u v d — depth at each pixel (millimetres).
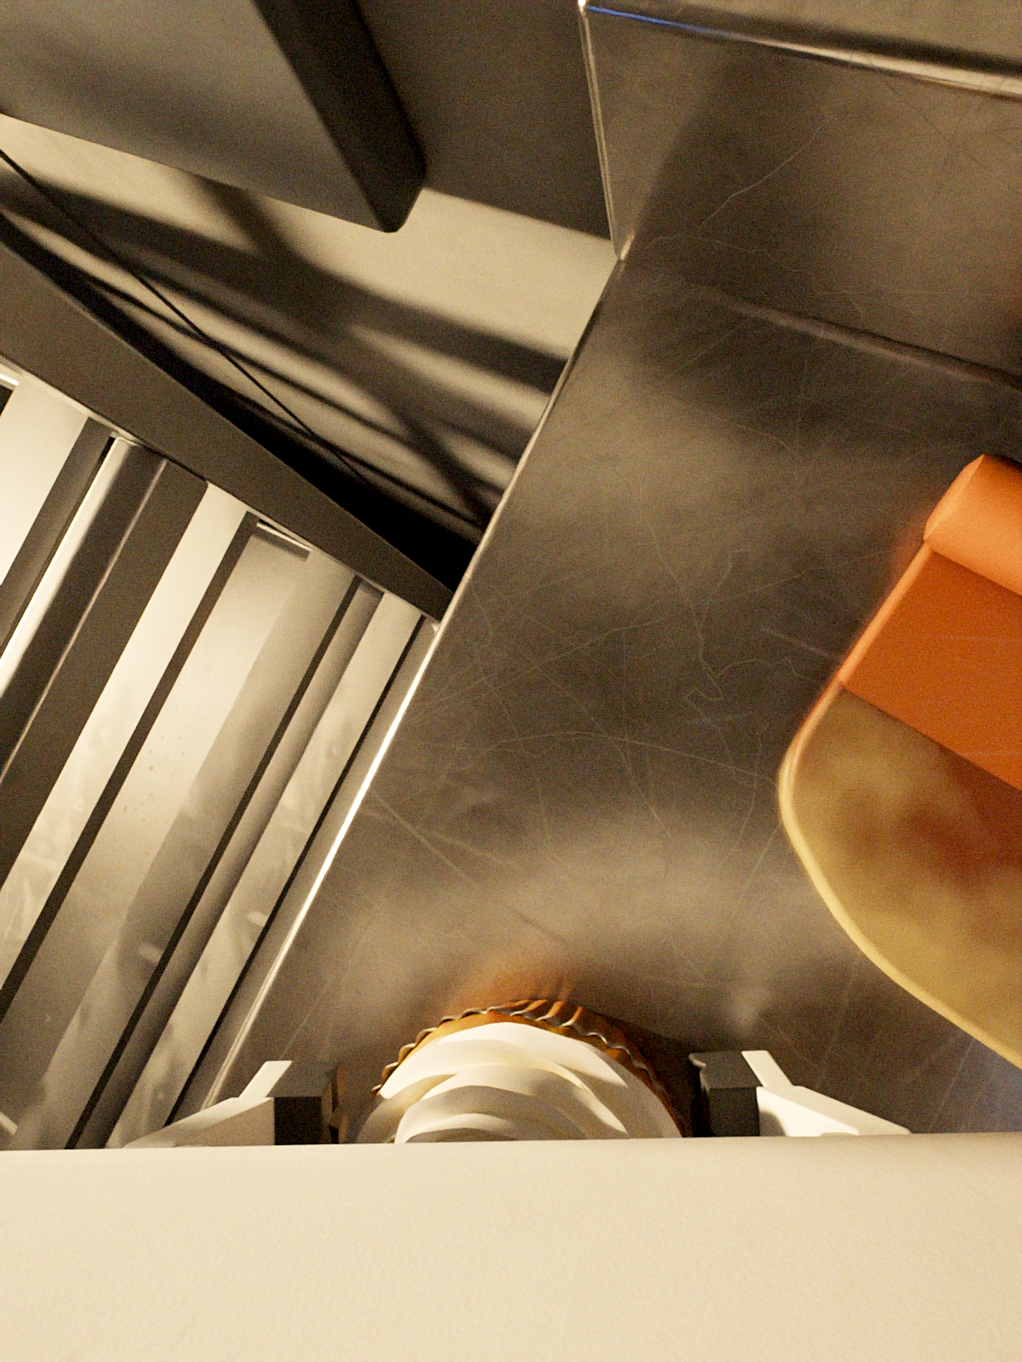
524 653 184
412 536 1039
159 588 376
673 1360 66
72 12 194
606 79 139
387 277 318
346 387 503
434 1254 80
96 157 336
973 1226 81
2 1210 89
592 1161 95
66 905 785
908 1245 79
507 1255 79
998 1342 67
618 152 155
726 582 175
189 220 356
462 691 186
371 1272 77
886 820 154
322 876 188
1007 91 110
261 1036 185
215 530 373
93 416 262
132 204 369
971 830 150
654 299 190
